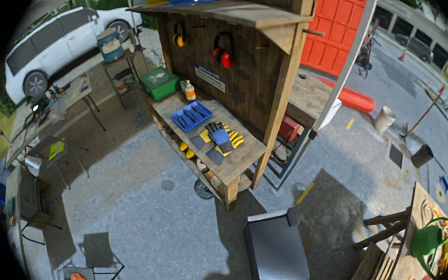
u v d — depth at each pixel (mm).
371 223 1249
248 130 1112
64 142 1307
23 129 1150
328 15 2095
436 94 4078
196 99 1271
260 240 906
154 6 620
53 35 1960
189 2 512
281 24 403
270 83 795
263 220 1018
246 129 1117
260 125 1062
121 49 1806
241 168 923
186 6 489
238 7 438
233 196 1191
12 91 1567
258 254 854
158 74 1310
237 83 985
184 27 940
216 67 1039
